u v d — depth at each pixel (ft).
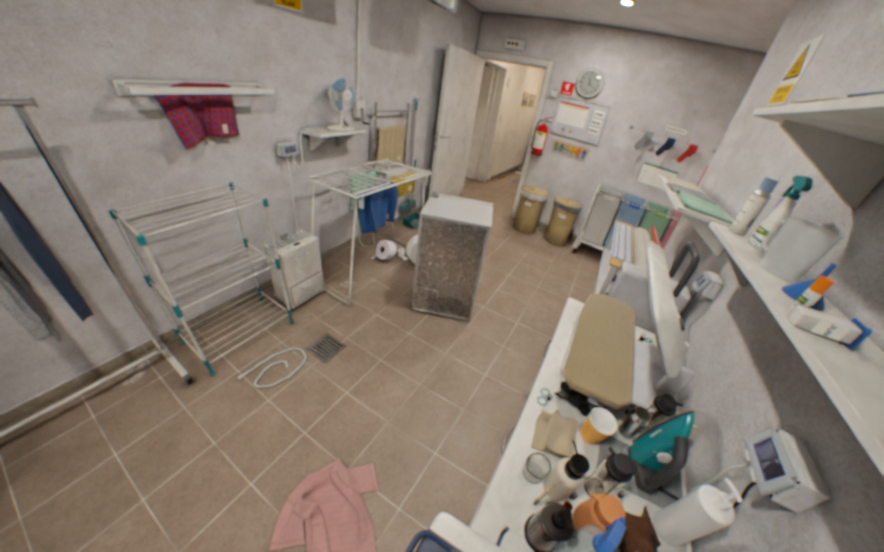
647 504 2.341
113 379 4.744
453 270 7.057
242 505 3.718
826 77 2.893
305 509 3.780
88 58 3.322
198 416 4.585
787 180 3.055
